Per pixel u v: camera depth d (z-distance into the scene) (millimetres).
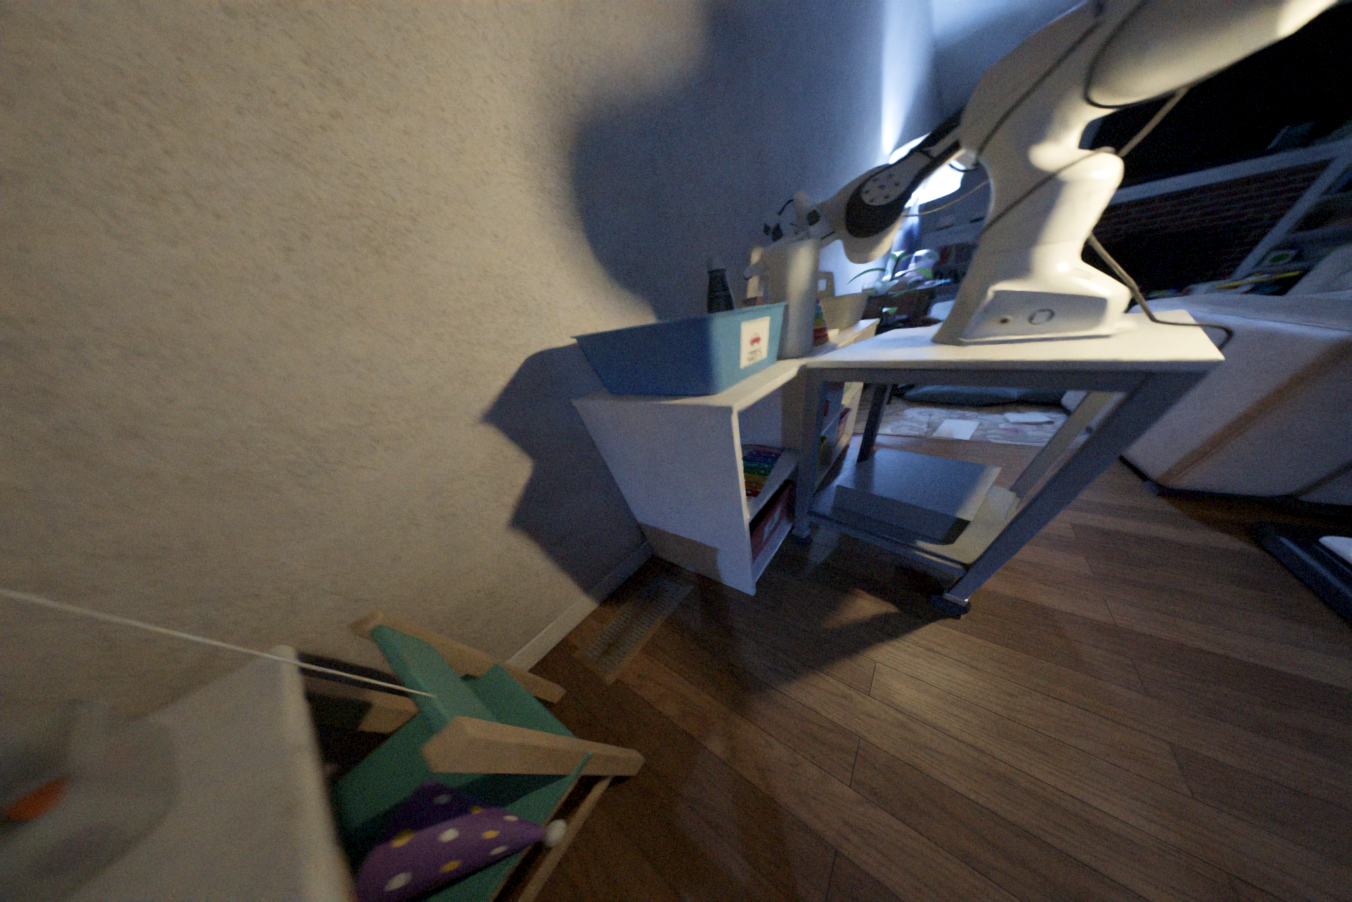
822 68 980
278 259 300
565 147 468
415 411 416
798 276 524
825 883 395
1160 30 261
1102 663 562
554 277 510
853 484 733
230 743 263
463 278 416
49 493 247
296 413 336
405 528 445
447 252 396
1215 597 636
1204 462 792
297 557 368
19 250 217
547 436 583
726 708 584
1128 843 389
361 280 345
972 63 2186
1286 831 381
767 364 557
